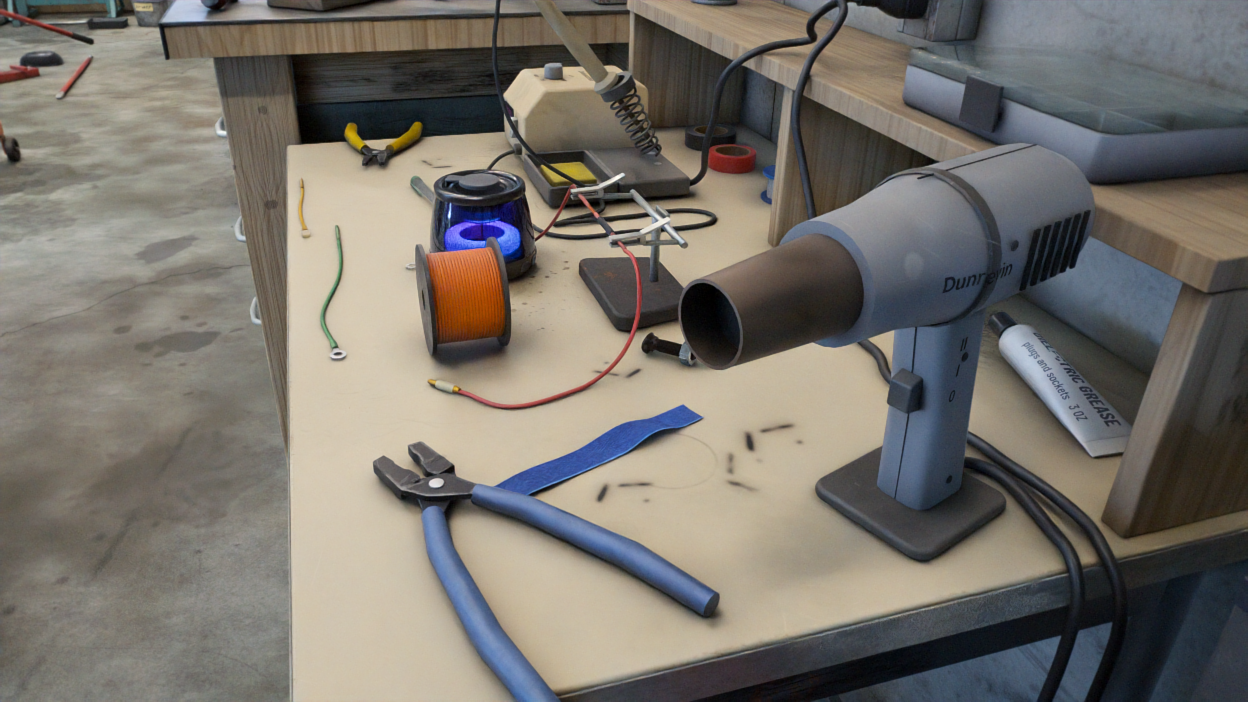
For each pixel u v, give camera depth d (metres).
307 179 1.008
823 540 0.497
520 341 0.689
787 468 0.555
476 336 0.654
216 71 1.131
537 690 0.386
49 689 1.322
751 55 0.824
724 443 0.577
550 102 1.029
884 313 0.379
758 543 0.494
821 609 0.452
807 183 0.755
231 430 1.917
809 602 0.456
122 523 1.648
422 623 0.437
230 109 1.156
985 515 0.508
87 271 2.601
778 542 0.495
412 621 0.438
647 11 1.089
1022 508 0.526
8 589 1.496
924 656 0.550
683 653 0.425
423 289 0.644
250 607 1.476
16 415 1.946
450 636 0.430
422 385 0.630
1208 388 0.464
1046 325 0.735
